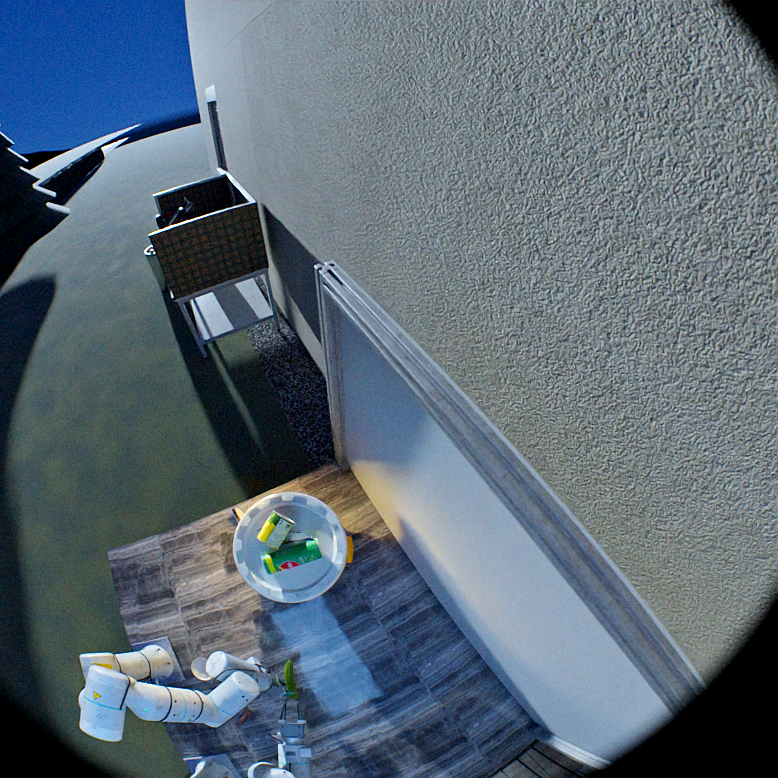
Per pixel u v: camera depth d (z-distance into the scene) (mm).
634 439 456
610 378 491
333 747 461
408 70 628
